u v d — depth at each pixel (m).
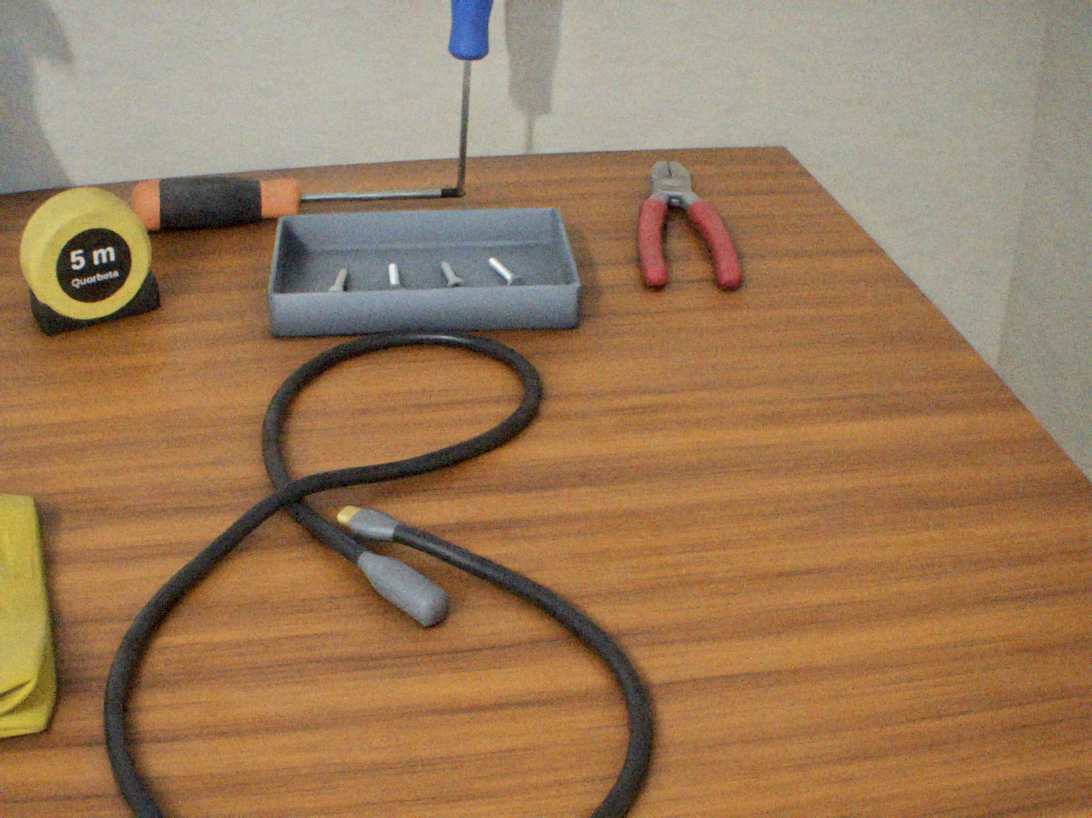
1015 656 0.560
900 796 0.497
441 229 0.866
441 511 0.643
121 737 0.507
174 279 0.841
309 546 0.620
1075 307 1.041
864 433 0.702
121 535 0.625
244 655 0.559
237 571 0.604
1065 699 0.538
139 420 0.706
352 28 0.956
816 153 1.057
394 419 0.708
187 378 0.741
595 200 0.943
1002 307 1.151
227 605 0.585
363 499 0.650
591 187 0.963
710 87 1.018
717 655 0.562
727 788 0.501
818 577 0.604
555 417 0.711
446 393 0.729
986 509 0.648
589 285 0.835
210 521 0.634
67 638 0.565
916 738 0.522
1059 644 0.566
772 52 1.011
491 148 1.017
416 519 0.637
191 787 0.498
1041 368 1.102
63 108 0.949
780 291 0.833
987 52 1.033
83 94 0.947
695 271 0.854
